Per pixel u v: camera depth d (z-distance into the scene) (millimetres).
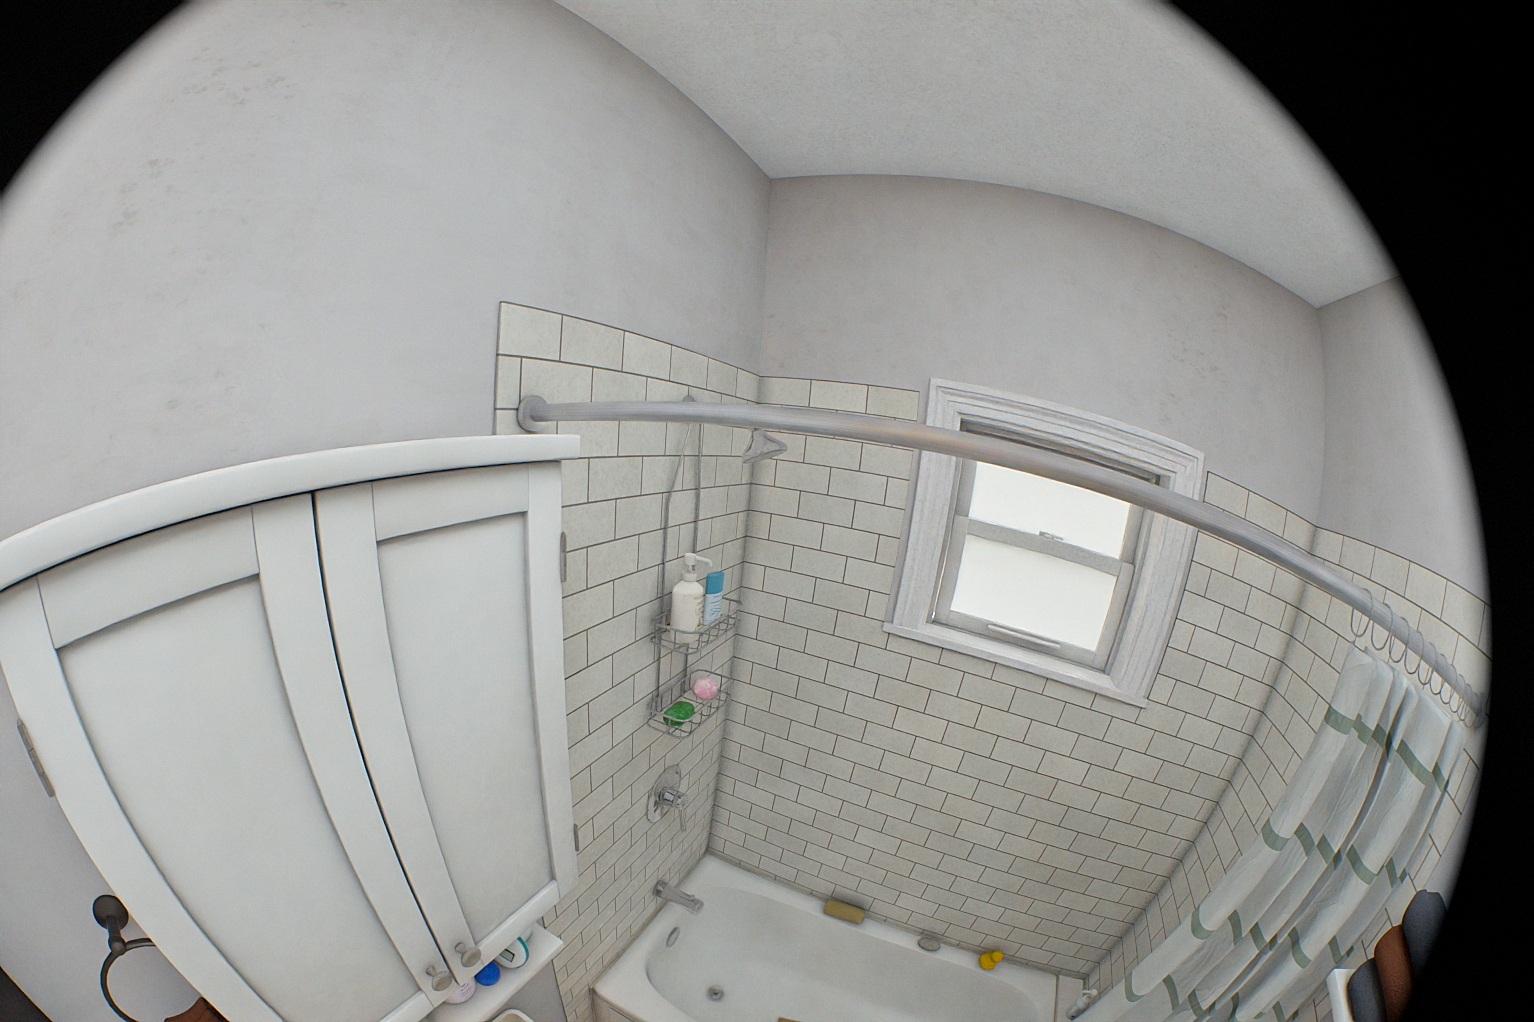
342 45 152
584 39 376
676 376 913
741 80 540
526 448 406
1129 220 535
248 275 266
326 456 258
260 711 271
